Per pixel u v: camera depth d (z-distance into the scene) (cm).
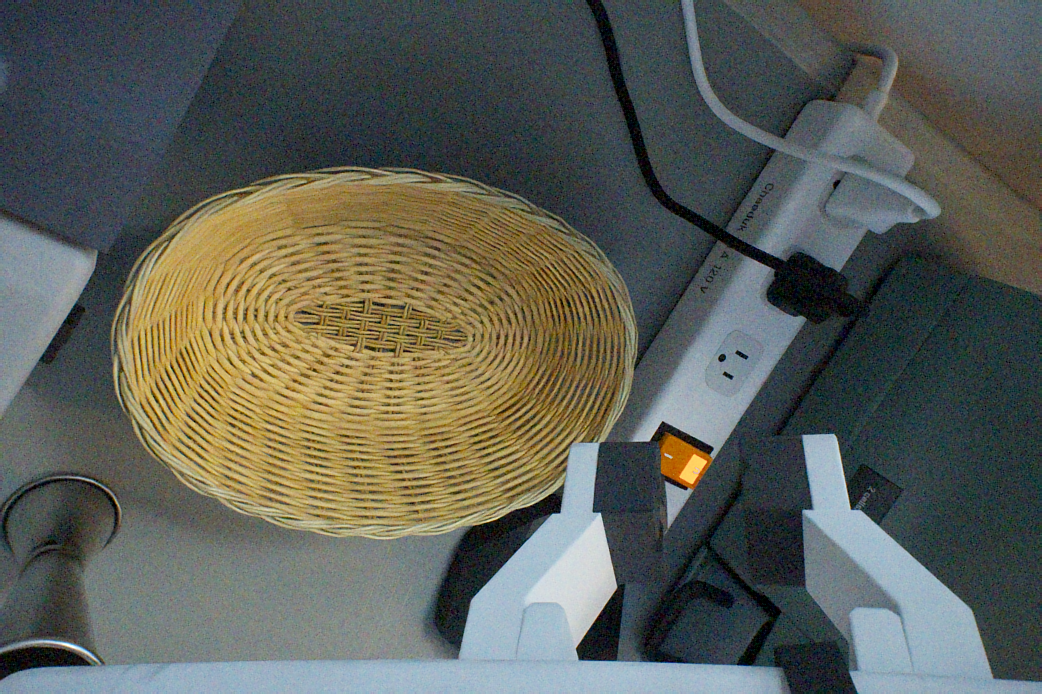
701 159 46.9
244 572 46.0
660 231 47.5
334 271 42.0
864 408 49.8
